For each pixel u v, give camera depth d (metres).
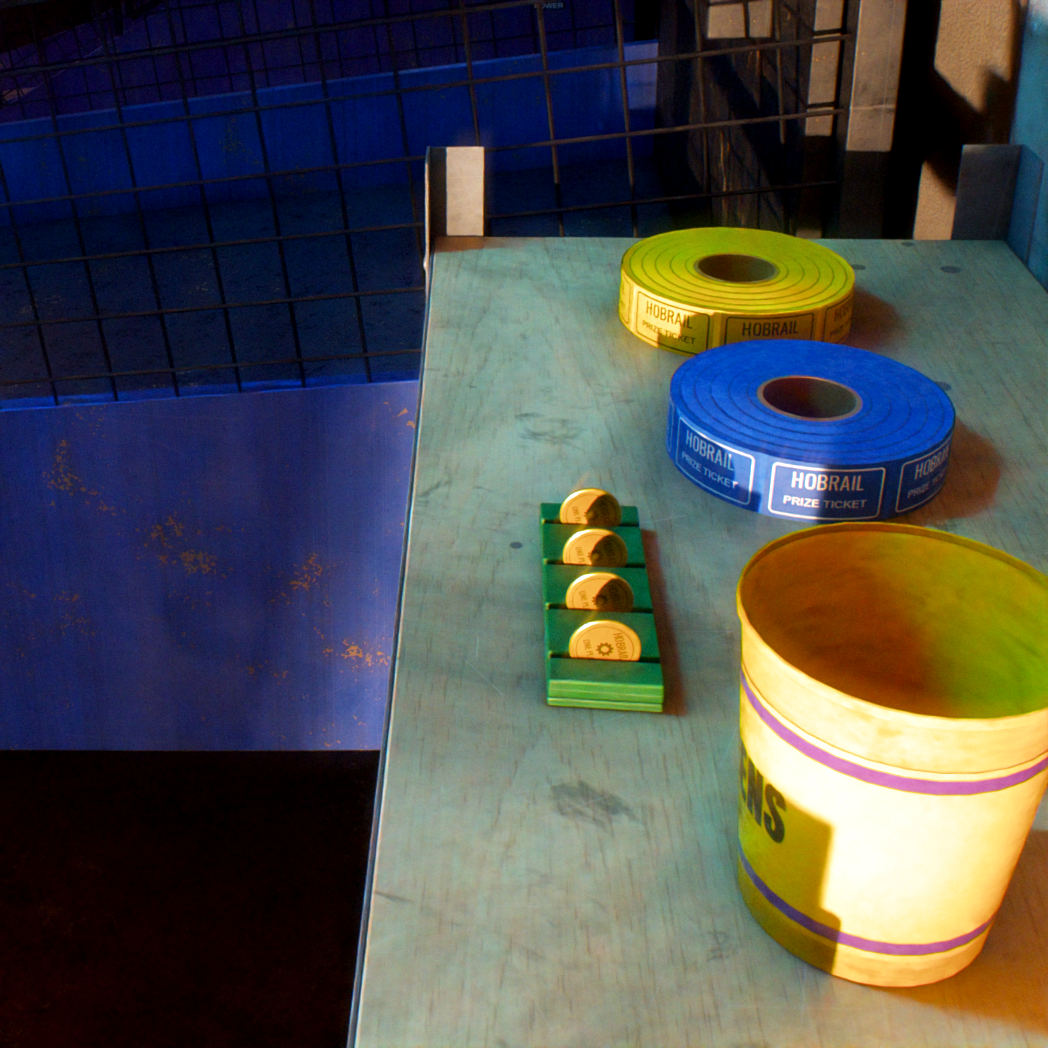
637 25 3.254
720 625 0.544
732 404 0.641
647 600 0.544
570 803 0.468
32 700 1.306
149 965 1.913
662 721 0.499
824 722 0.361
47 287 1.848
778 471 0.597
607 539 0.563
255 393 1.126
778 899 0.399
